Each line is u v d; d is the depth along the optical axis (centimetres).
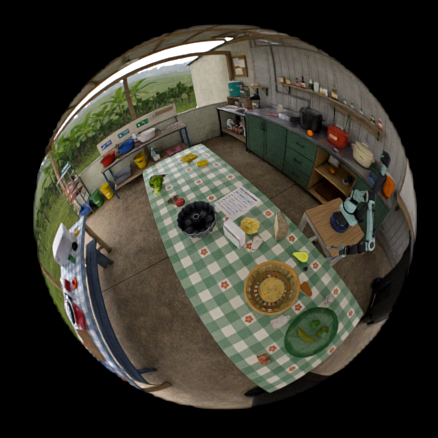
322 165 173.6
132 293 147.1
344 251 51.0
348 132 121.5
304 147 163.6
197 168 145.7
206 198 120.0
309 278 74.8
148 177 149.9
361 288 111.0
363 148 95.9
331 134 128.4
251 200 113.8
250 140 258.4
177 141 305.5
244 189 121.2
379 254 126.2
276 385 31.9
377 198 91.0
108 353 40.1
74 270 86.3
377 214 97.0
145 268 167.7
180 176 141.5
